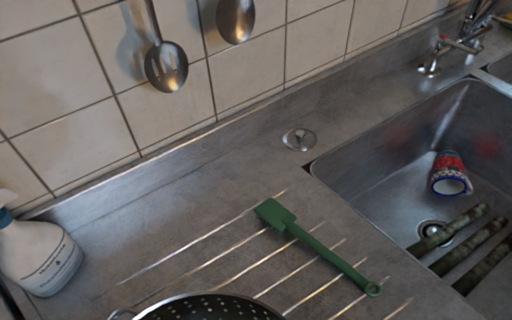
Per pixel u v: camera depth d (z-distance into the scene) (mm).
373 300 753
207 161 928
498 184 1228
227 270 789
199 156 899
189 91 778
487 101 1102
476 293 1059
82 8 561
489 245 1135
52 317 742
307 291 764
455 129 1231
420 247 1098
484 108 1121
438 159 1237
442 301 751
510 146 1127
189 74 748
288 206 869
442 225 1172
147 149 823
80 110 674
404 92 1061
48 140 678
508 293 1058
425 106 1072
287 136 971
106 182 794
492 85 1073
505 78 1263
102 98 680
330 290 765
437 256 1118
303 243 820
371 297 757
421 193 1235
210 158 927
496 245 1135
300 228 802
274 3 743
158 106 761
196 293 653
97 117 701
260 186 899
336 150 961
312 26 843
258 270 789
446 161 1212
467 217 1153
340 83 1010
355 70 1007
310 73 949
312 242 787
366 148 1045
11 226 627
